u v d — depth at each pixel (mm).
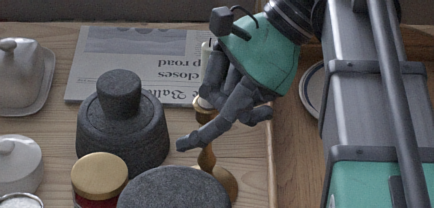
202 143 896
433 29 1499
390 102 605
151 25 1492
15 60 1311
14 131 1291
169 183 1042
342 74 679
